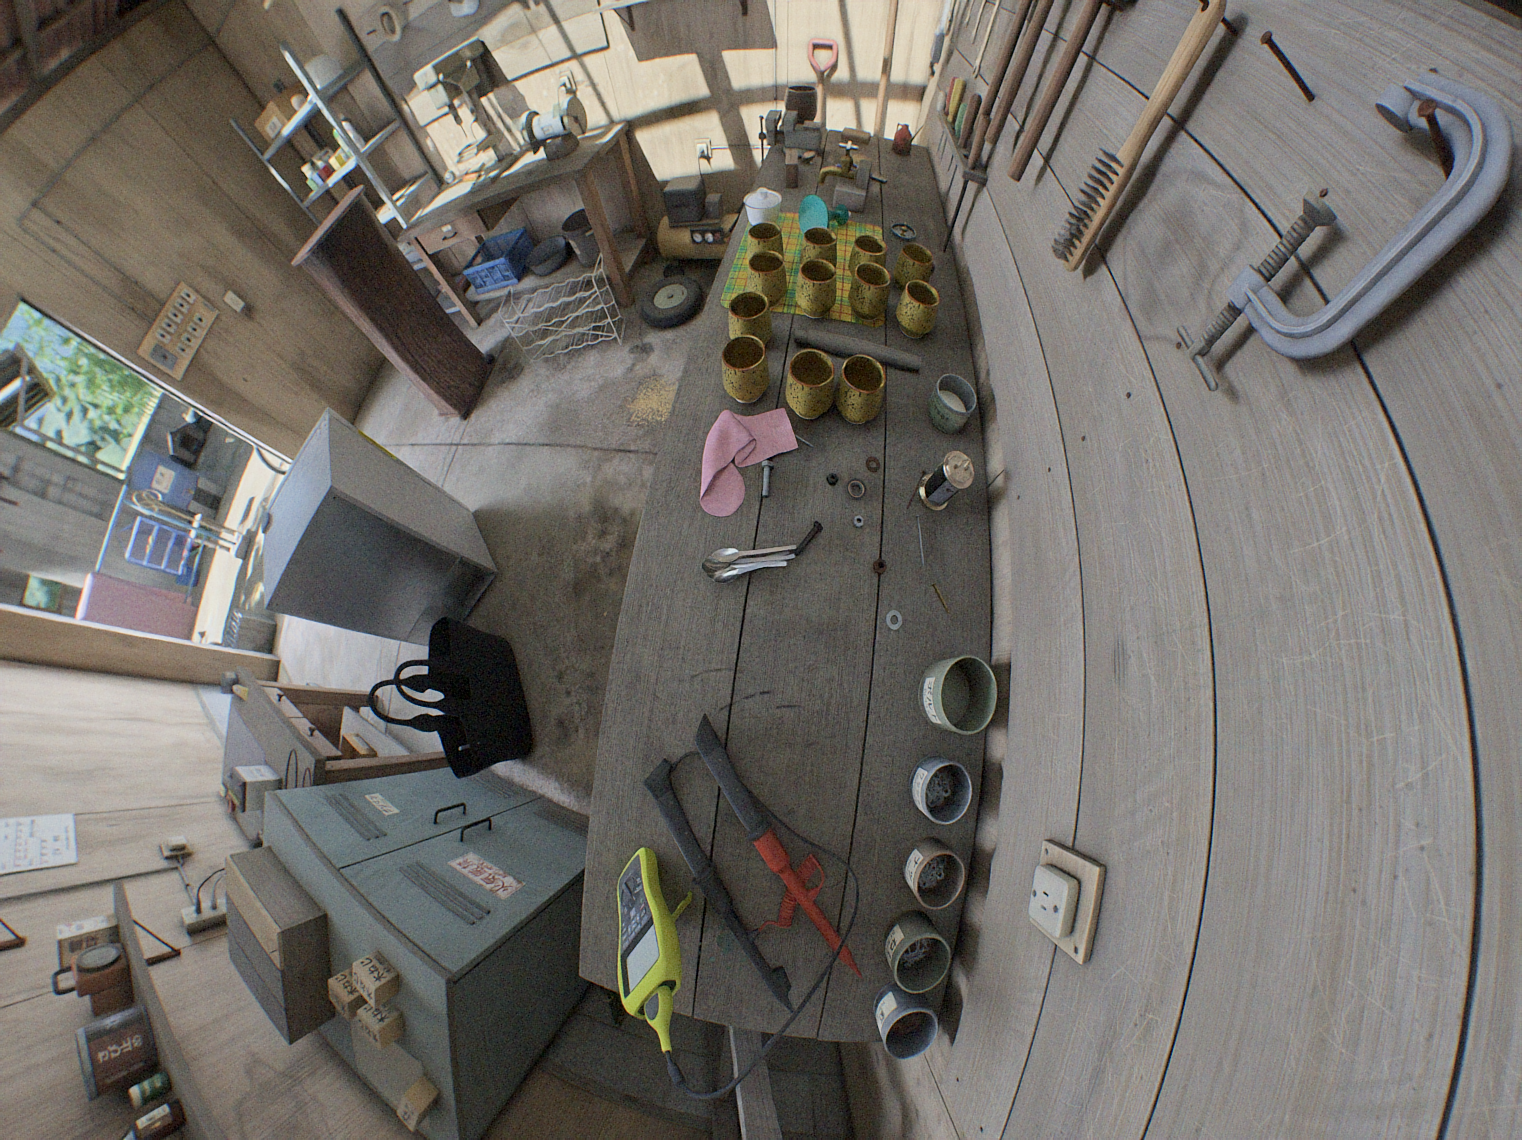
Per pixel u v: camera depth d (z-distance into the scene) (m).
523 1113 0.342
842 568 0.553
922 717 0.499
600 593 1.385
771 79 1.013
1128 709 0.228
